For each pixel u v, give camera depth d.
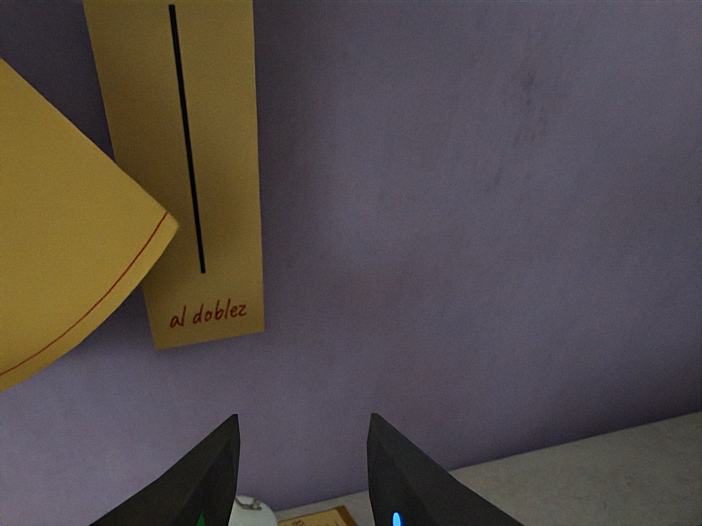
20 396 0.374
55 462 0.422
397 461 0.095
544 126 0.344
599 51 0.322
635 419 0.606
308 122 0.305
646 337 0.514
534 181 0.369
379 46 0.289
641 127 0.363
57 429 0.401
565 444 0.568
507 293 0.430
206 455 0.103
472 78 0.313
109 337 0.362
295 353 0.413
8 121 0.218
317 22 0.274
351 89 0.299
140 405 0.407
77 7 0.246
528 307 0.446
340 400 0.461
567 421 0.573
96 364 0.373
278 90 0.290
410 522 0.088
